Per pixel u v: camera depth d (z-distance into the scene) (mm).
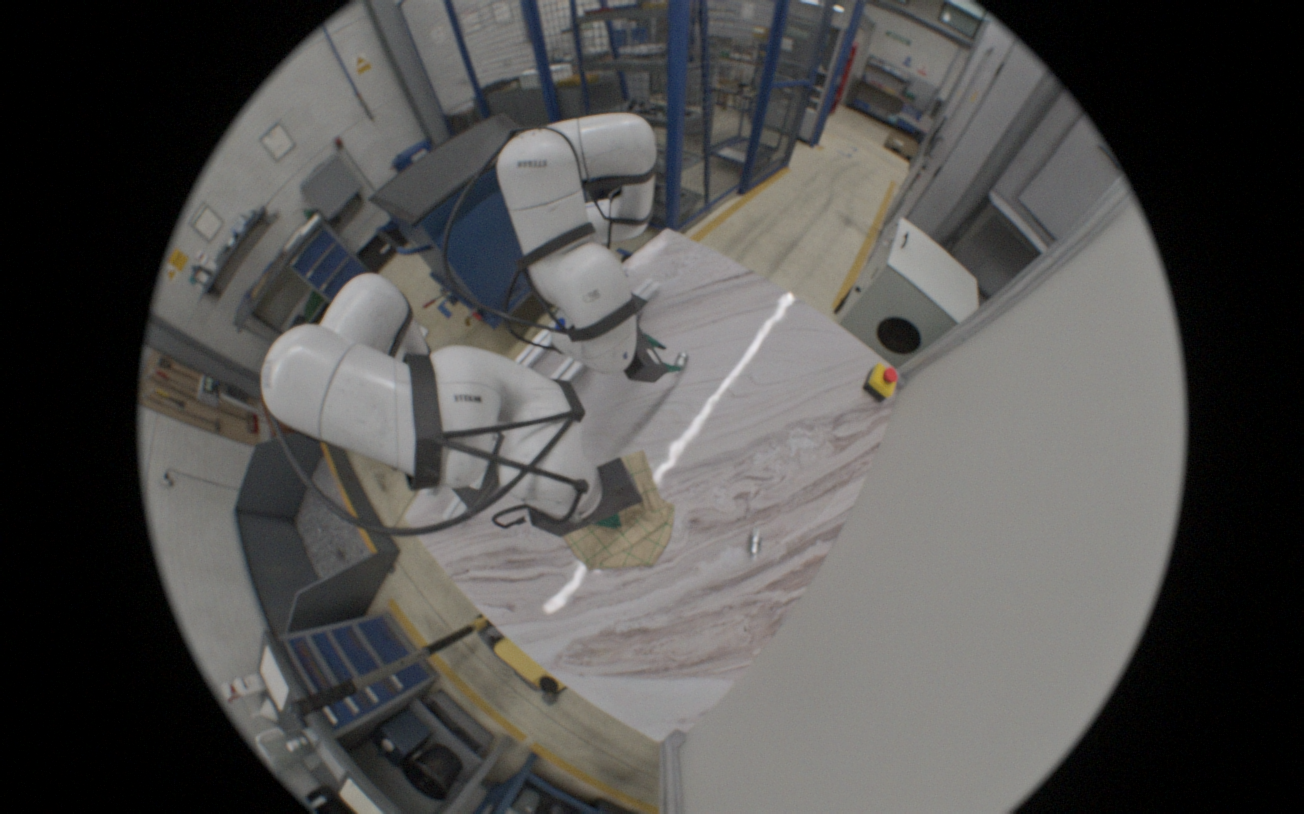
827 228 2011
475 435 188
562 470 239
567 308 289
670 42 619
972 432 330
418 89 1106
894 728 152
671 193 1446
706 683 481
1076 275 139
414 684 850
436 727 780
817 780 161
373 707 550
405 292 1830
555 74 1039
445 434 169
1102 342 100
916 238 904
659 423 650
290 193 847
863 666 264
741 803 191
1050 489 149
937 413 455
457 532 571
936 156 883
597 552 554
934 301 790
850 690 249
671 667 494
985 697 94
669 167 1284
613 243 1884
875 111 3528
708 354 701
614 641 512
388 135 1322
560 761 919
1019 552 158
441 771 568
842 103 3827
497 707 1014
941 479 358
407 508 1335
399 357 318
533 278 295
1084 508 96
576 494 259
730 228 1946
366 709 512
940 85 2031
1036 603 107
